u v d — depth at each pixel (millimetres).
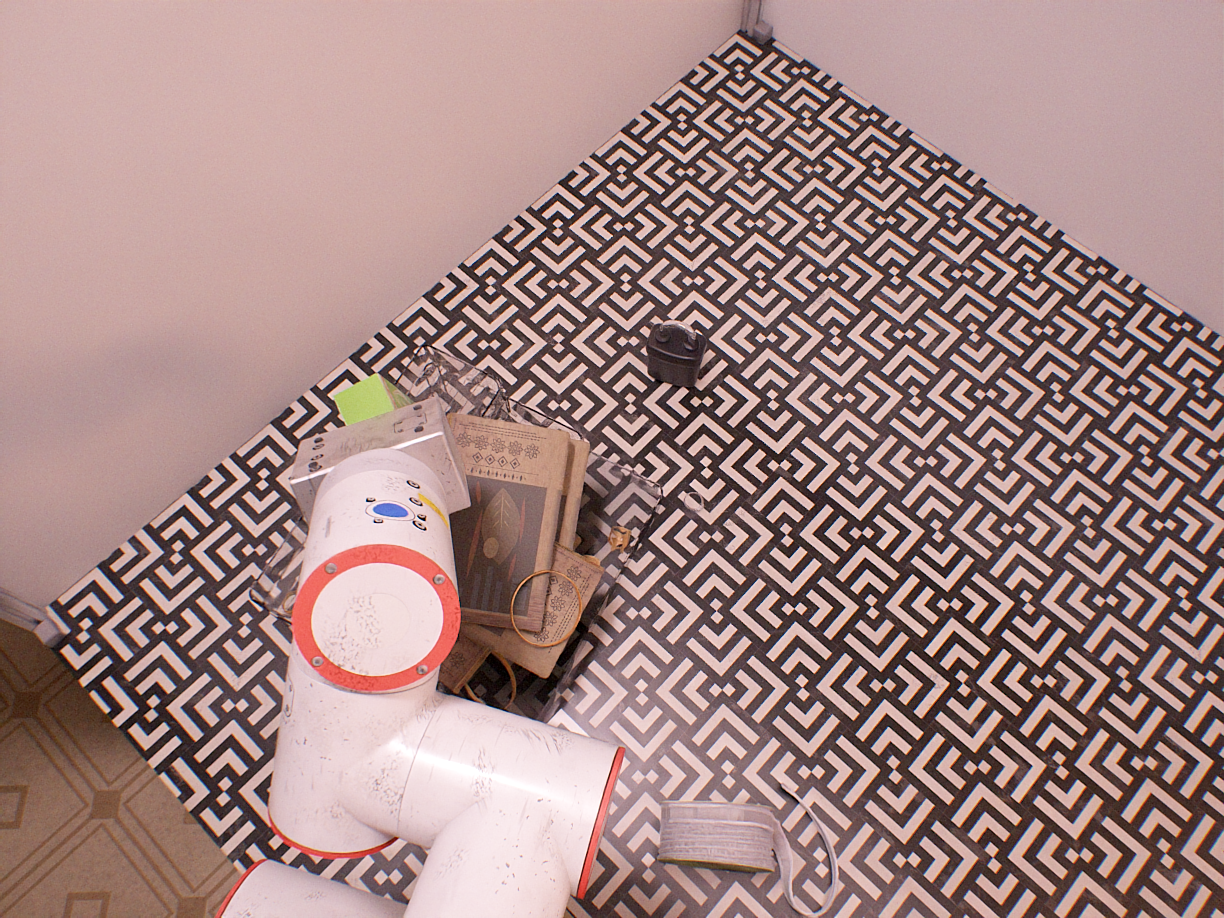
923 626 988
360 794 509
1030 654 978
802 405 1085
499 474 864
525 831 490
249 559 1013
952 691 963
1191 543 1024
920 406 1085
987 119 1141
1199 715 955
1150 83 972
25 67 621
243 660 972
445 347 1112
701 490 1045
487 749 512
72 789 1611
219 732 945
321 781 511
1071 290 1145
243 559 1013
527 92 1035
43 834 1584
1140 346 1116
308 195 886
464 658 874
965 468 1056
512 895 472
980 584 1006
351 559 464
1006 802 923
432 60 894
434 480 588
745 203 1192
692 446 1065
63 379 811
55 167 681
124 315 815
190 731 945
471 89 962
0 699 1668
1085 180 1104
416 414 664
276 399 1055
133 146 716
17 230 690
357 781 508
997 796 925
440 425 630
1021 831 913
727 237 1173
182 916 1538
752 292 1142
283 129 813
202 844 1579
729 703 957
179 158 754
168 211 779
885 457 1061
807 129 1237
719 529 1028
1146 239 1101
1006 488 1047
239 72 744
